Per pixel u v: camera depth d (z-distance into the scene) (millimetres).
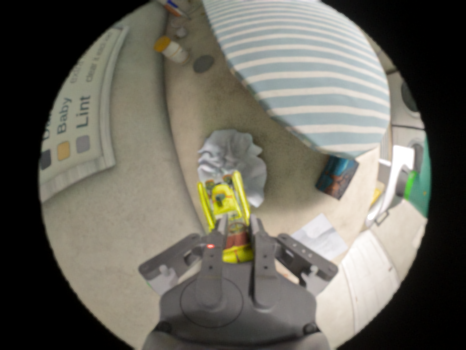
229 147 224
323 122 88
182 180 314
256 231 96
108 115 93
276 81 86
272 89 91
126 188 152
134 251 136
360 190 178
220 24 58
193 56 170
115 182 130
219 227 102
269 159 226
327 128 89
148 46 111
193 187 304
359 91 53
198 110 225
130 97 138
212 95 205
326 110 82
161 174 242
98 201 93
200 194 160
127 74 106
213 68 179
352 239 223
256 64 83
